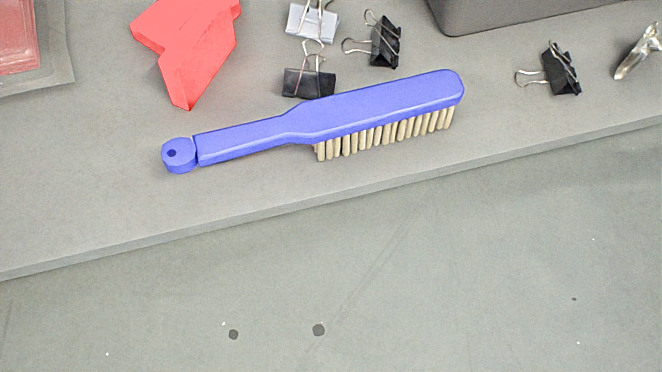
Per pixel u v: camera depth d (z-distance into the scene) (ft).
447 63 2.250
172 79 2.016
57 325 2.440
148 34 2.214
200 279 2.530
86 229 1.946
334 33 2.289
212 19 2.041
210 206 1.985
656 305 2.495
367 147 2.078
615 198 2.711
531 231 2.637
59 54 2.237
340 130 1.907
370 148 2.087
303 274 2.543
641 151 2.819
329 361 2.385
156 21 2.242
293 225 2.641
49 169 2.041
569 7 2.316
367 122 1.919
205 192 2.007
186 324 2.446
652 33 2.186
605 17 2.355
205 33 2.038
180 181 2.025
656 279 2.544
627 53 2.277
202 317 2.459
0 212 1.970
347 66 2.241
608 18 2.352
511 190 2.724
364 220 2.654
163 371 2.364
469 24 2.246
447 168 2.078
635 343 2.425
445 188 2.726
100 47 2.272
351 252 2.588
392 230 2.634
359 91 1.962
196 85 2.117
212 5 2.067
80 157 2.063
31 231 1.941
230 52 2.261
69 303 2.481
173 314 2.464
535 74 2.231
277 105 2.162
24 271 1.918
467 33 2.290
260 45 2.281
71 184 2.017
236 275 2.539
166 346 2.407
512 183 2.740
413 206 2.686
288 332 2.435
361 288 2.518
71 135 2.101
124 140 2.094
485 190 2.723
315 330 2.439
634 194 2.720
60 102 2.161
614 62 2.258
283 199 1.998
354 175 2.040
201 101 2.167
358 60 2.254
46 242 1.925
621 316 2.474
